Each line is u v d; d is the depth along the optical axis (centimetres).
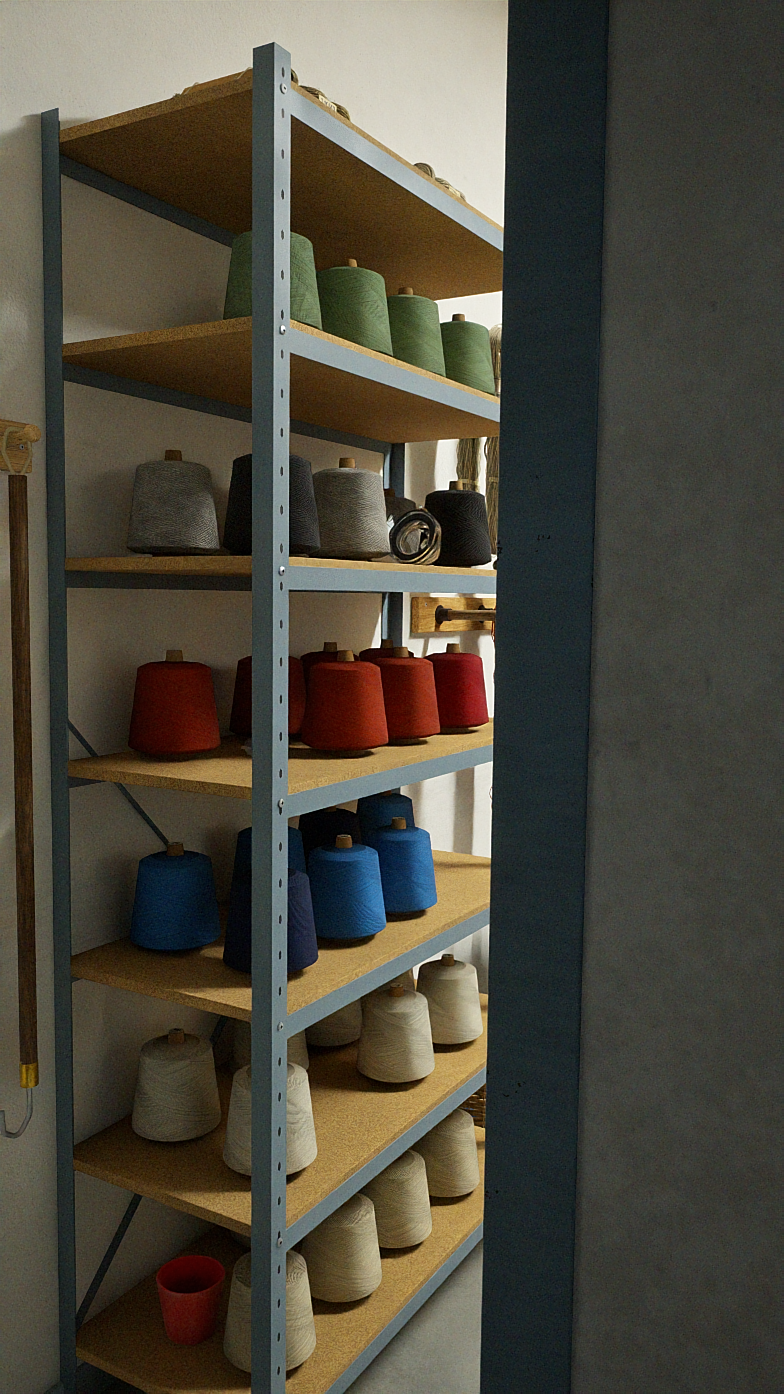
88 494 171.5
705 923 31.8
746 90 29.6
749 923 31.1
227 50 193.6
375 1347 178.9
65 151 161.3
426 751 185.2
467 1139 217.9
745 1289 31.9
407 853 193.7
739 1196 31.8
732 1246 32.0
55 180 158.8
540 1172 34.9
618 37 31.3
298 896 163.0
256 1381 155.0
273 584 144.1
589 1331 34.5
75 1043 175.5
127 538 179.2
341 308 169.8
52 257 160.1
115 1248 183.9
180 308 186.9
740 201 29.9
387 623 250.5
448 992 213.3
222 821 204.2
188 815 195.9
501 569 34.1
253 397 143.5
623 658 32.5
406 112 246.1
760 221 29.7
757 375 30.0
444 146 261.7
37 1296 171.5
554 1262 34.8
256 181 140.9
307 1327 170.0
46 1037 170.2
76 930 174.3
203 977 164.0
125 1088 185.9
